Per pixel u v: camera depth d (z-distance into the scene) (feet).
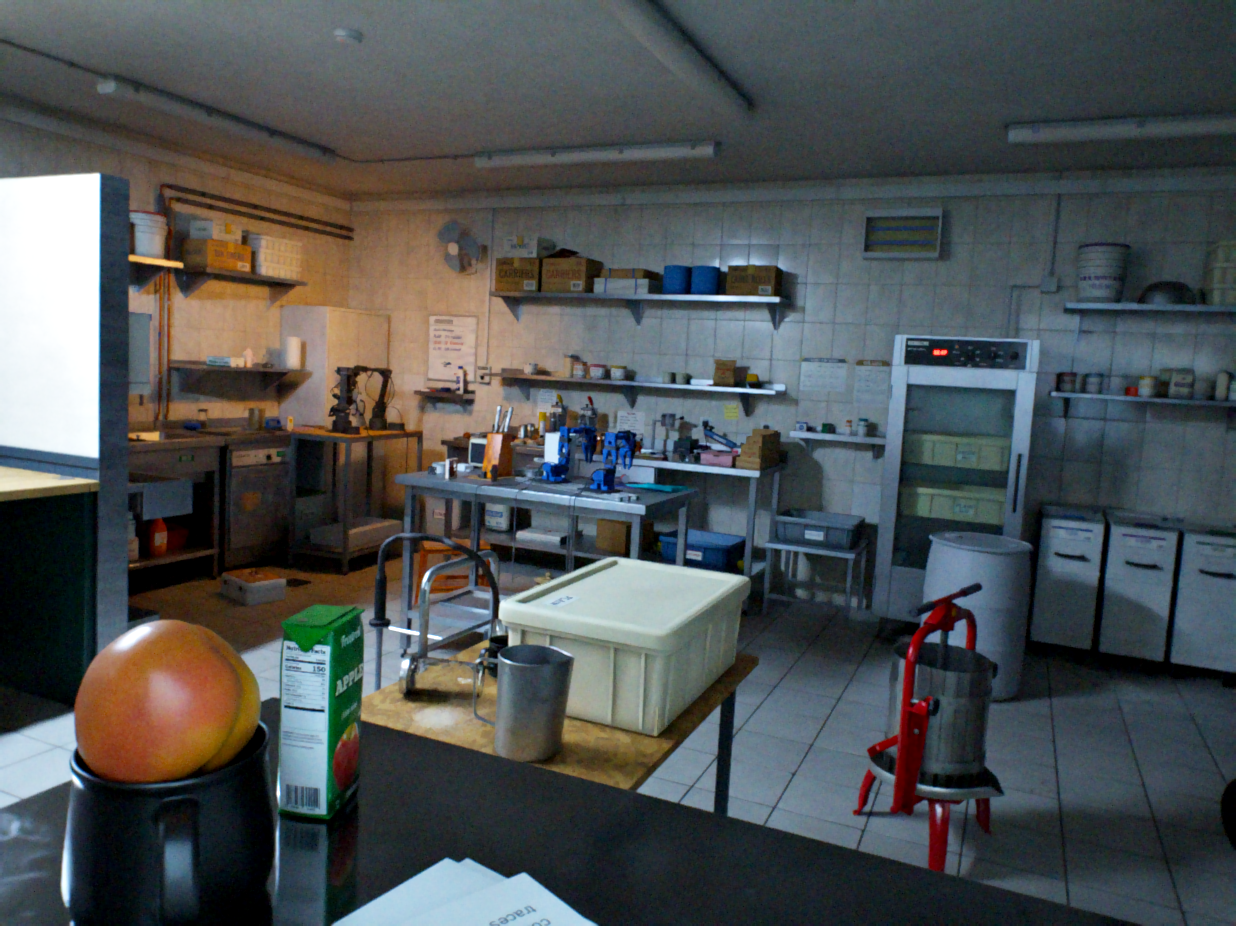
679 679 6.361
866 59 11.855
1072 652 16.898
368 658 14.387
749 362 20.045
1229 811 9.735
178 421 19.870
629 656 6.095
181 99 15.519
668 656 6.087
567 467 14.103
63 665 11.873
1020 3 9.874
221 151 19.668
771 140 16.196
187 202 19.492
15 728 11.118
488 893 1.479
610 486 13.192
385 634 15.670
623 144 17.083
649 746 5.932
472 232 22.024
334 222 23.801
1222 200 16.266
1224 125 13.165
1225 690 15.167
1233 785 9.713
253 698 1.510
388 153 18.956
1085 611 15.974
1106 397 16.121
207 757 1.396
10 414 12.222
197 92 15.162
